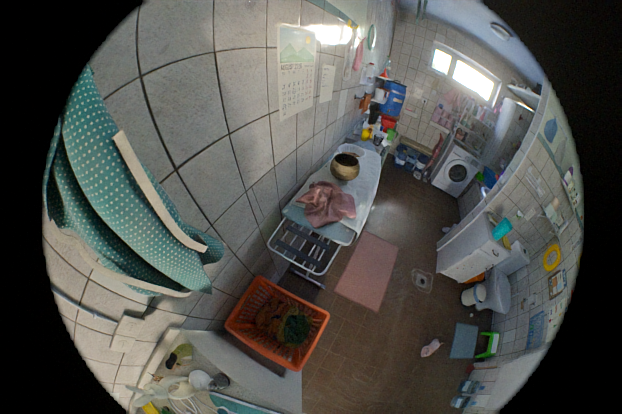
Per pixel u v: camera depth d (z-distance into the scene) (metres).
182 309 0.372
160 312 0.280
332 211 0.711
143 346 0.194
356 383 0.801
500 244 0.731
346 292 1.302
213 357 0.351
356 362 0.924
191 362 0.287
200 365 0.291
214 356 0.362
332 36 0.420
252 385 0.316
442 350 0.880
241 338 0.577
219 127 0.301
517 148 1.025
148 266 0.192
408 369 0.828
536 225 0.518
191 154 0.269
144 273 0.173
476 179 1.711
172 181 0.251
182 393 0.163
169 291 0.227
